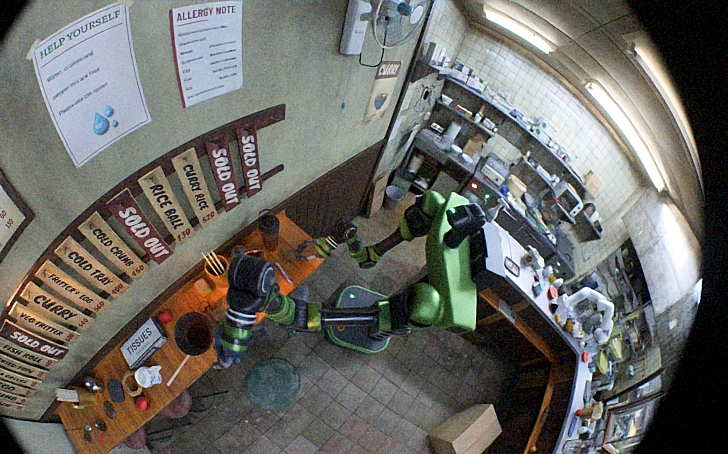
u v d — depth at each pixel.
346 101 0.905
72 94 0.141
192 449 0.844
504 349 1.533
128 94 0.254
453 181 2.315
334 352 1.562
